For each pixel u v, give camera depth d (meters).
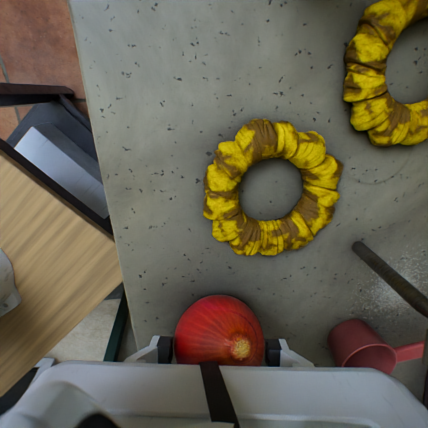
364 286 0.273
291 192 0.230
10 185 0.400
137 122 0.200
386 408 0.139
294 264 0.256
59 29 0.808
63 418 0.060
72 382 0.152
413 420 0.132
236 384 0.154
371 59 0.179
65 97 0.771
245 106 0.203
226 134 0.209
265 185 0.226
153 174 0.214
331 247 0.253
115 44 0.182
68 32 0.813
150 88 0.193
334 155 0.223
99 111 0.195
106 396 0.143
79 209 0.443
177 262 0.243
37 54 0.824
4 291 0.433
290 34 0.190
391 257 0.264
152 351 0.199
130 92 0.193
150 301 0.255
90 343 1.218
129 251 0.235
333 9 0.187
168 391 0.148
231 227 0.211
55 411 0.059
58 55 0.830
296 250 0.251
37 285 0.461
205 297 0.233
